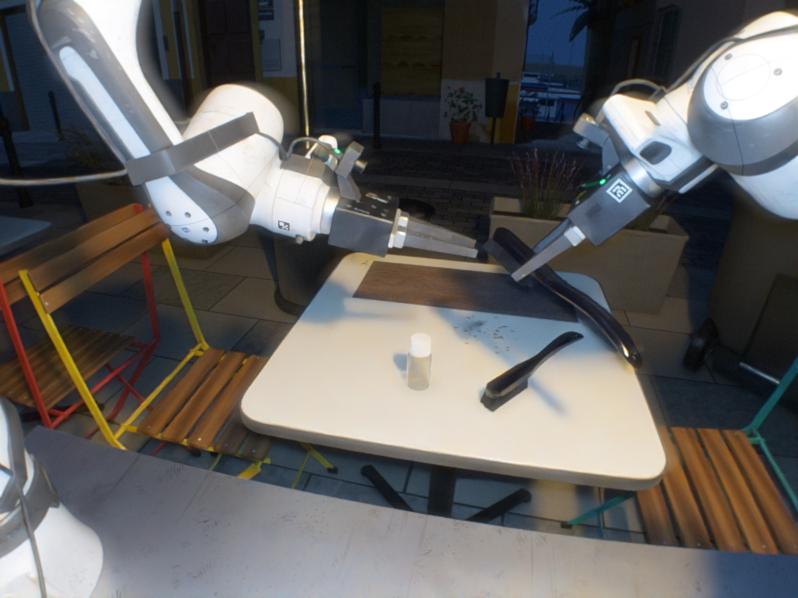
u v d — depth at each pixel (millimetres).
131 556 447
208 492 527
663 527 769
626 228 2272
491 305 908
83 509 492
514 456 572
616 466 555
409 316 869
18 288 816
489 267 1068
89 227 956
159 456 1464
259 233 3258
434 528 495
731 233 1628
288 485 1390
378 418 630
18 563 338
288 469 1445
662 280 2242
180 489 529
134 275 2645
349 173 532
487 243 602
